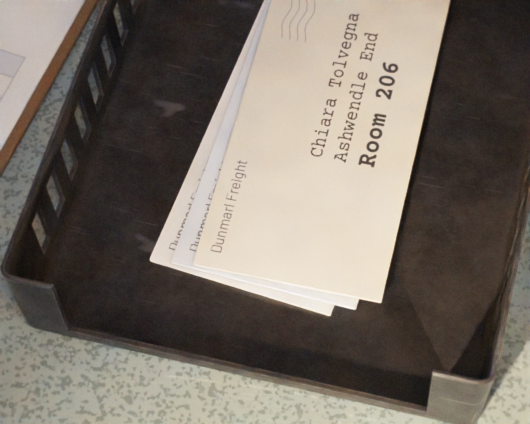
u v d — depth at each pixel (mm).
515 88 920
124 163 902
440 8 945
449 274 860
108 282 863
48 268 866
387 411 825
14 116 920
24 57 941
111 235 878
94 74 892
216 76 931
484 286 855
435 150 900
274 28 941
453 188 887
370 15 944
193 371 839
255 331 846
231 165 893
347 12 946
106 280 864
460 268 861
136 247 874
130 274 865
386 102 912
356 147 897
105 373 840
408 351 837
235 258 863
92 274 866
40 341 851
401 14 944
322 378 831
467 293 853
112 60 920
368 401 819
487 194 884
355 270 857
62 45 946
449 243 869
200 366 841
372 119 906
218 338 844
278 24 943
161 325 849
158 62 937
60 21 954
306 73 924
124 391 835
